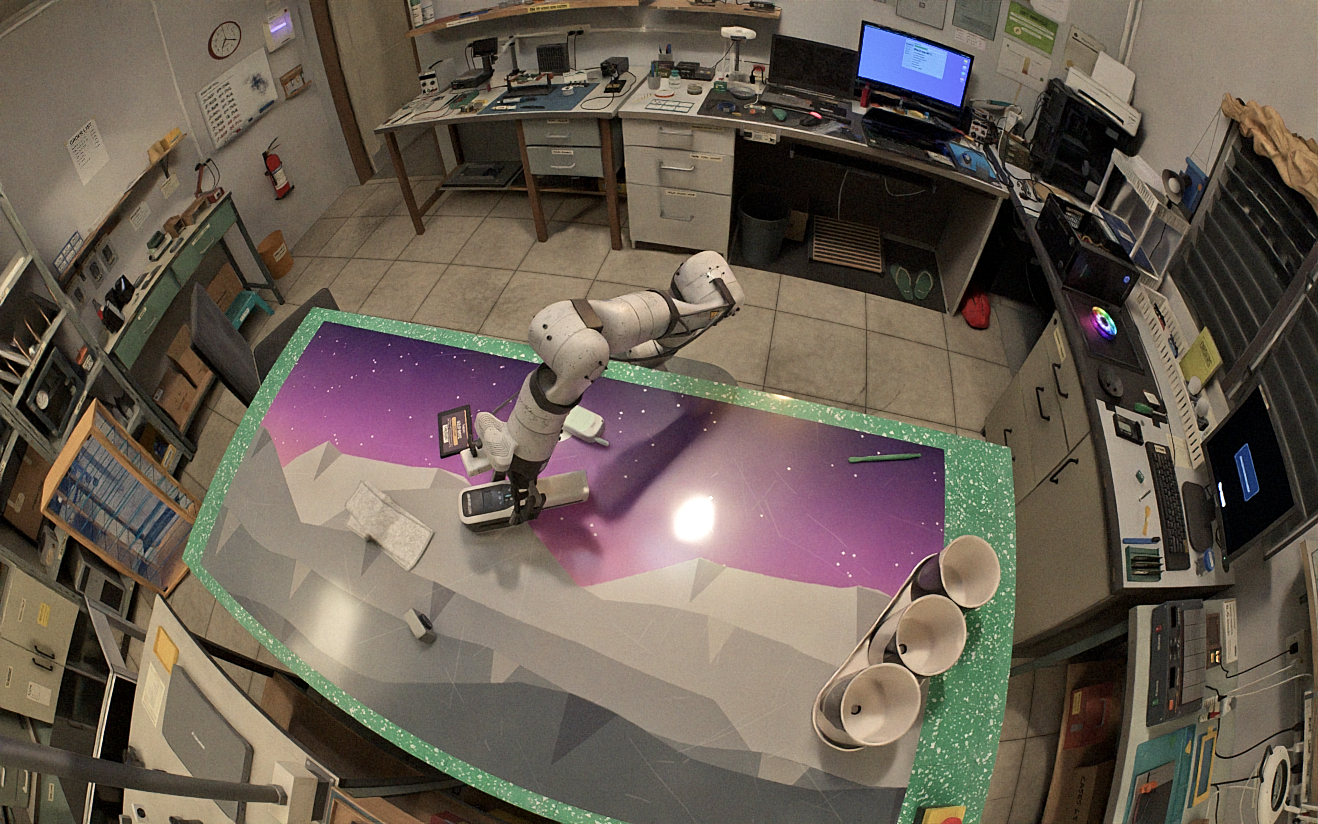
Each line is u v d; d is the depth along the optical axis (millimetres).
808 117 1662
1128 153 1234
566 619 728
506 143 2615
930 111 1783
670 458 887
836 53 1691
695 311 731
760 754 602
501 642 701
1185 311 1009
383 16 2356
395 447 898
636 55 2050
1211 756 313
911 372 1954
